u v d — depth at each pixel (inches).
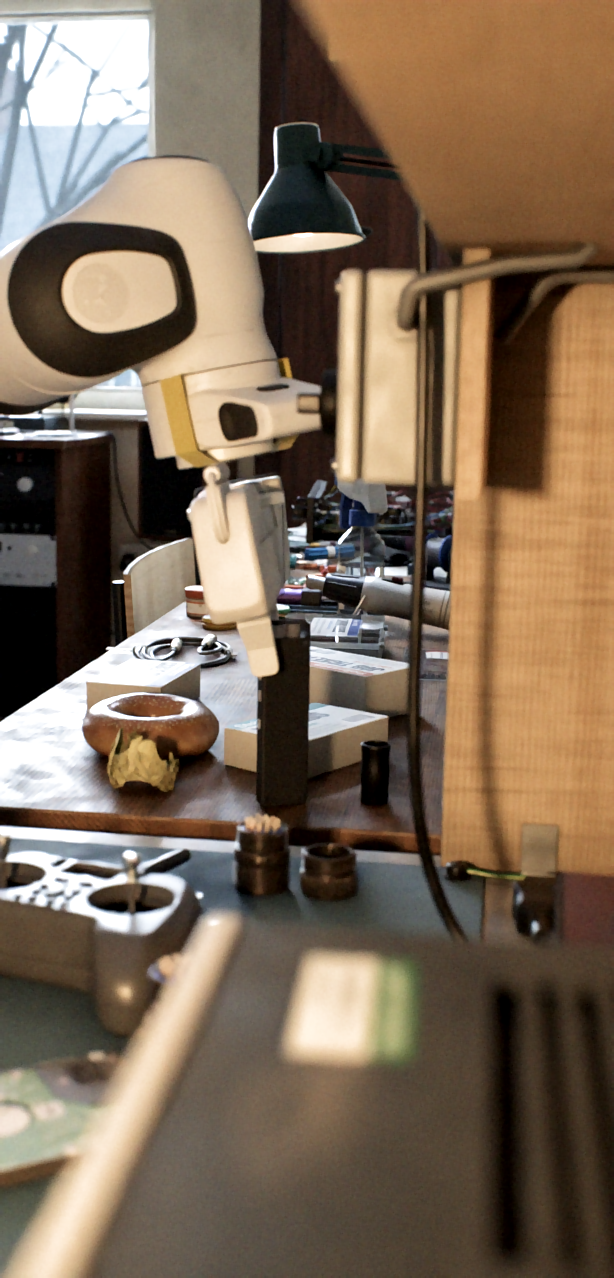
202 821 36.76
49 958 26.20
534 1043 9.59
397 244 147.79
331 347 150.60
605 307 30.75
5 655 151.36
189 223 34.21
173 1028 9.64
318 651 50.99
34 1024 24.82
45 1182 19.97
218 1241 7.33
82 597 155.26
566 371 31.10
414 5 9.18
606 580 31.70
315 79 146.38
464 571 32.17
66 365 32.83
